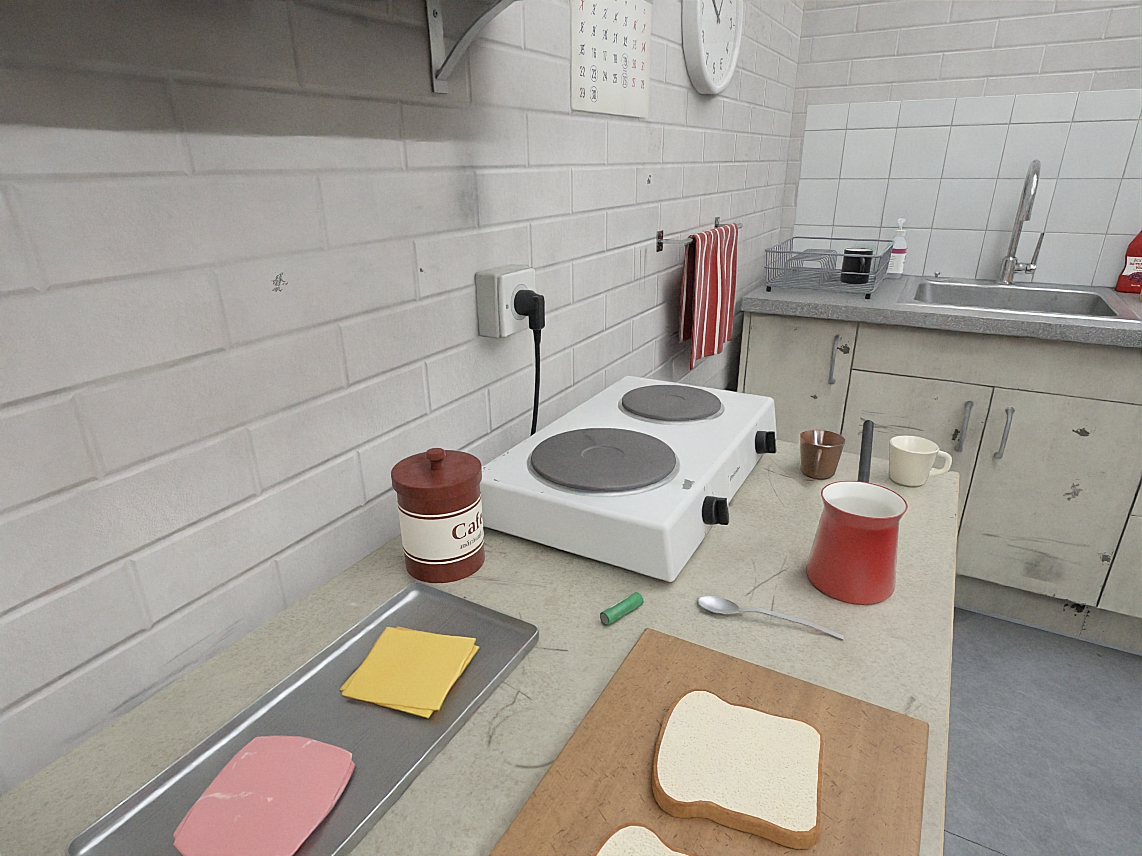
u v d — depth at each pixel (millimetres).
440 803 471
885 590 670
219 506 629
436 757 507
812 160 2267
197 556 618
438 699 551
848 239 2195
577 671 591
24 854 440
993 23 1920
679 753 475
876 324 1813
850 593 670
